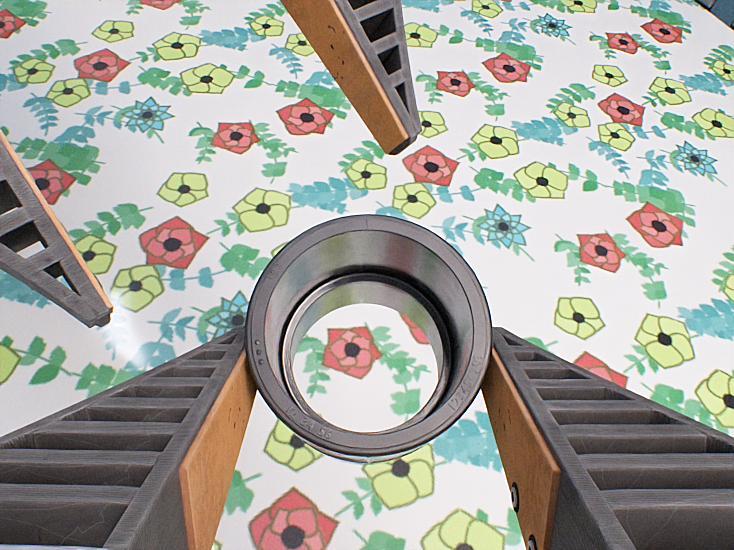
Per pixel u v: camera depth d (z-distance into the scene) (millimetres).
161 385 106
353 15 144
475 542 321
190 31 553
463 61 570
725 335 418
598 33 624
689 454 83
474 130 514
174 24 557
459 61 569
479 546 320
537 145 512
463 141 505
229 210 435
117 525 68
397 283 150
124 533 67
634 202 484
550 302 418
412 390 369
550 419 93
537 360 121
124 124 475
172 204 433
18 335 362
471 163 490
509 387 107
